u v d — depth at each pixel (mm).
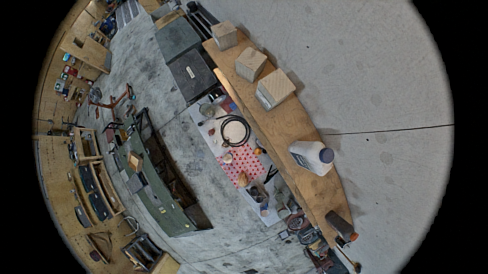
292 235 2019
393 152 165
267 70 526
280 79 370
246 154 1233
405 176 125
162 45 1307
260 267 1949
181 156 2119
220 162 1225
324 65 278
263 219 1190
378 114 186
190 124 2152
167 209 1525
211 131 1210
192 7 667
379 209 239
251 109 516
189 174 2101
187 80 1268
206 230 1885
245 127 1234
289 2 211
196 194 2079
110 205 1754
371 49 126
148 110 2156
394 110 136
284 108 516
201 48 1467
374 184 262
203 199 2074
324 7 150
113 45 2319
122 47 2295
